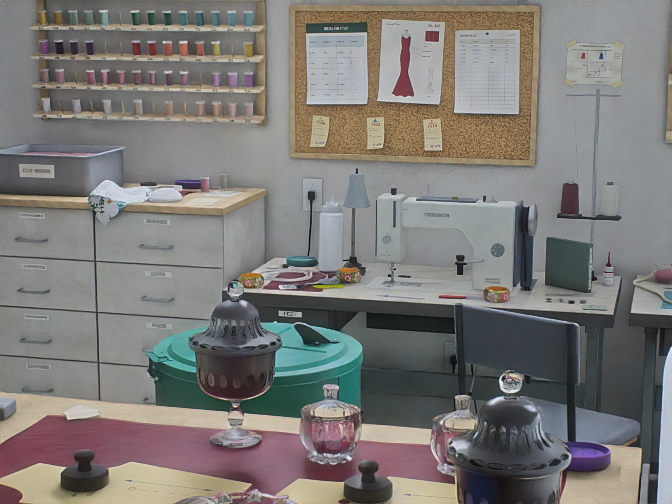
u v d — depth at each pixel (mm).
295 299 3994
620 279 4239
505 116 4334
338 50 4438
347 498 1964
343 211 4553
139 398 4357
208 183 4468
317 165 4547
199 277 4219
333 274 4290
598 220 4329
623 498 1979
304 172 4564
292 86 4501
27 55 4757
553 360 3375
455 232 4463
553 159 4331
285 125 4551
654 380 4227
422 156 4432
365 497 1945
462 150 4393
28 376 4452
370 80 4430
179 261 4227
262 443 2220
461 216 4024
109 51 4670
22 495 1983
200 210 4159
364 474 1970
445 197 4100
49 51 4731
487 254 4025
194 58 4513
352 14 4405
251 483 2035
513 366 3461
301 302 3991
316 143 4507
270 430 2290
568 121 4295
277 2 4477
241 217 4352
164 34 4605
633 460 2144
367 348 4624
